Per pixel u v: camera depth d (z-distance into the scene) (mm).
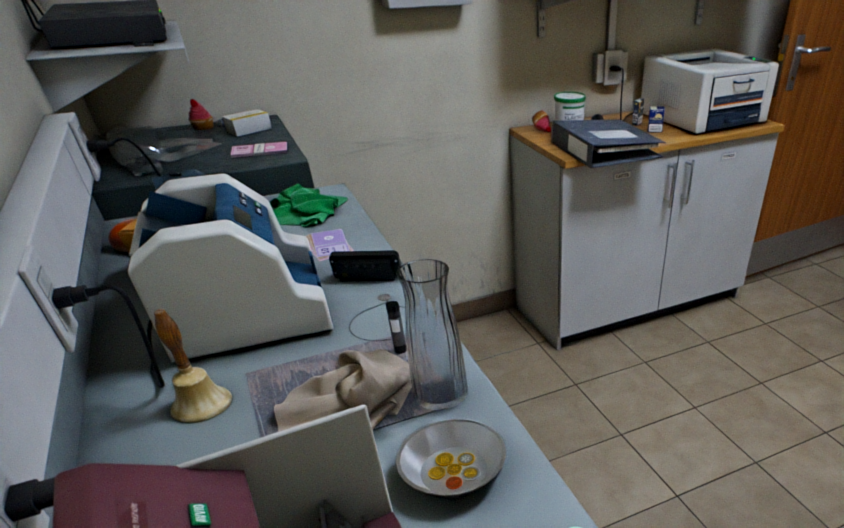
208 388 859
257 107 1935
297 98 1973
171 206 1007
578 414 2259
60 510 416
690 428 2201
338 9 1888
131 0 1659
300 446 536
